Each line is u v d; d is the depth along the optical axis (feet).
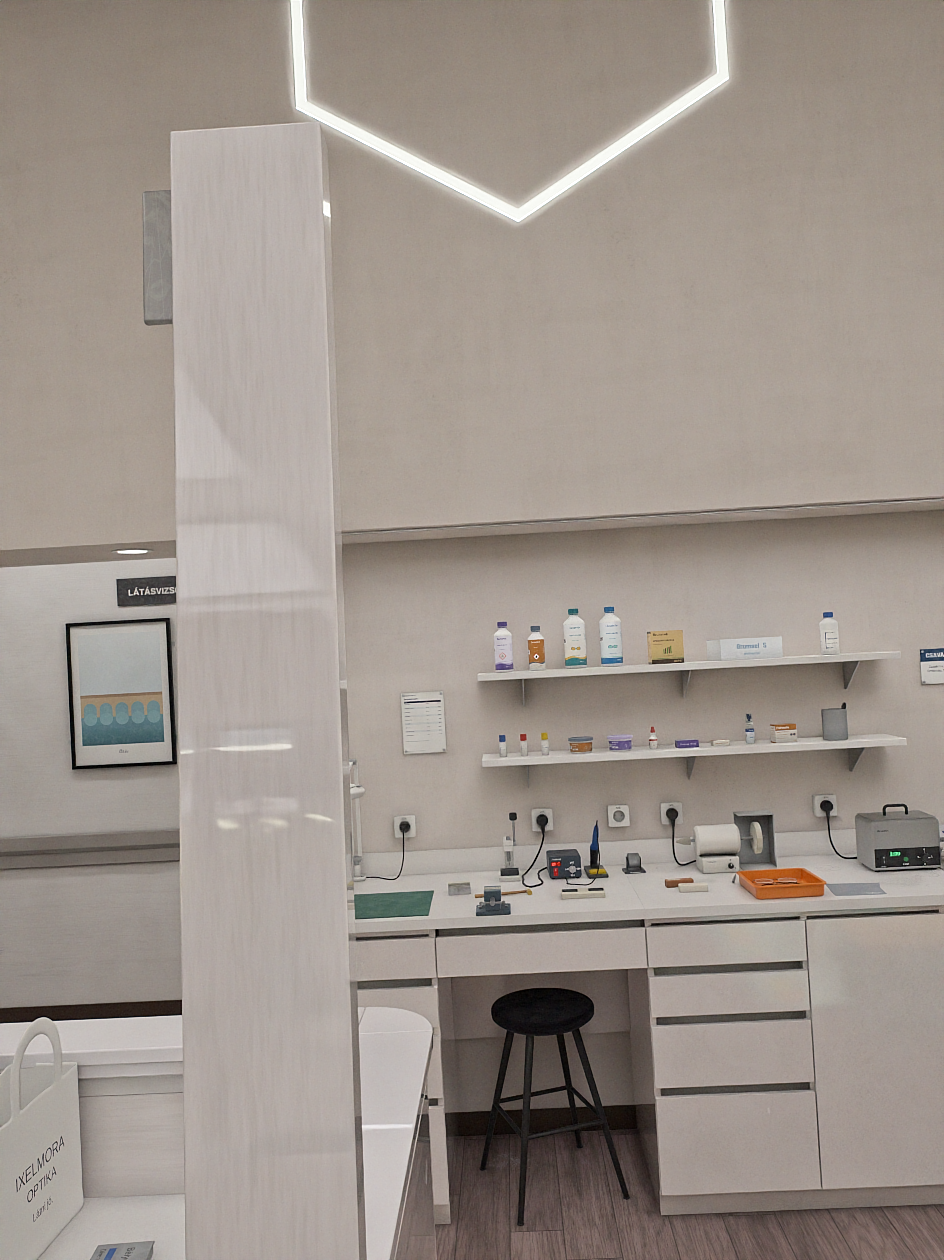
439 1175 9.359
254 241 2.770
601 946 9.362
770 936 9.323
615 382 10.227
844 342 10.173
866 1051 9.279
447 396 10.269
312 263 2.756
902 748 11.275
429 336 10.287
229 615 2.642
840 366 10.169
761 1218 9.378
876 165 10.200
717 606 11.361
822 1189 9.483
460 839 11.386
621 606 11.390
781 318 10.195
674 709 11.351
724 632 11.353
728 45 10.265
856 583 11.325
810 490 10.152
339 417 10.294
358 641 11.461
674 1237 9.153
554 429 10.233
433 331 10.286
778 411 10.177
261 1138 2.476
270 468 2.688
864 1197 9.471
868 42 10.228
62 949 15.768
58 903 15.784
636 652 11.375
